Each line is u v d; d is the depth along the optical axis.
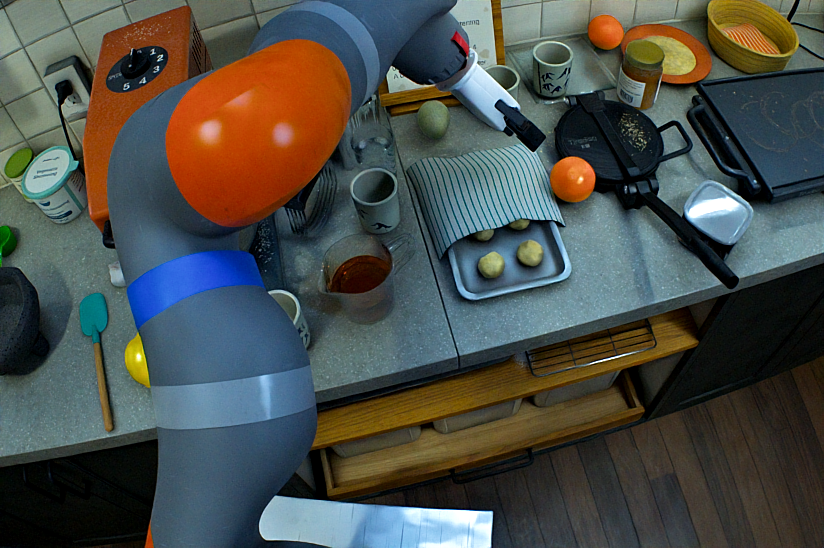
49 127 1.165
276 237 1.042
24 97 1.079
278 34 0.549
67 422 0.946
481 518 0.900
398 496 1.734
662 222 1.043
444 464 1.566
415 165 1.129
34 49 0.998
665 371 1.490
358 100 0.633
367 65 0.634
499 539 1.649
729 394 1.785
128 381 0.977
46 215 1.182
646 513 1.640
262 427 0.465
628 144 1.087
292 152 0.464
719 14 1.273
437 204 1.066
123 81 0.786
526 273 1.014
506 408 1.592
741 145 1.043
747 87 1.126
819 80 1.133
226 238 0.545
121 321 1.036
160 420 0.477
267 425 0.468
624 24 1.307
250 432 0.461
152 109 0.477
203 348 0.463
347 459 1.651
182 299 0.482
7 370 0.915
